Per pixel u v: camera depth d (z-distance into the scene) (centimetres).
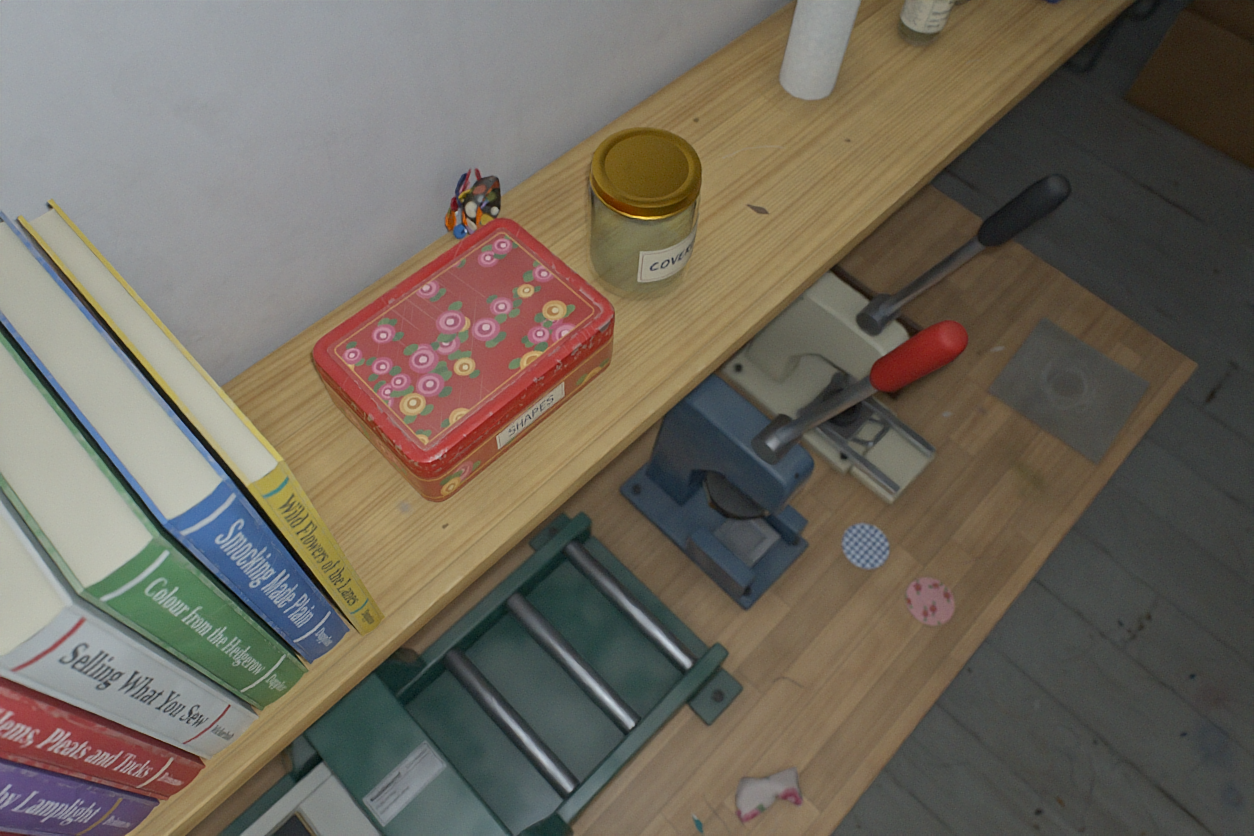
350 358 55.7
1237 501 213.2
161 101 45.4
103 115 43.7
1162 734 184.9
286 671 49.3
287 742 51.3
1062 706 187.2
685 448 98.1
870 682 102.4
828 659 103.6
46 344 37.4
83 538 33.2
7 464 34.6
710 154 73.9
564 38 65.6
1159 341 128.5
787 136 75.4
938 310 129.6
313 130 54.0
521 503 57.6
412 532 56.3
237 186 52.5
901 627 105.8
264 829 83.6
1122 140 273.3
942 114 77.6
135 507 33.6
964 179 262.2
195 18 43.9
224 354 61.0
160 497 34.2
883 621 106.1
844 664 103.3
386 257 67.1
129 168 46.6
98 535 33.3
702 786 96.1
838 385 119.1
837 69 76.2
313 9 48.5
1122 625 196.0
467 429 53.4
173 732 43.9
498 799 91.9
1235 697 189.3
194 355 58.9
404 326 57.0
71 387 36.4
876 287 131.2
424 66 57.2
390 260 67.7
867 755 98.4
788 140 75.2
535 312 58.0
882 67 80.3
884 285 131.5
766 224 70.4
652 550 109.4
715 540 103.8
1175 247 252.4
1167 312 240.5
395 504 57.2
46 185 43.9
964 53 81.8
